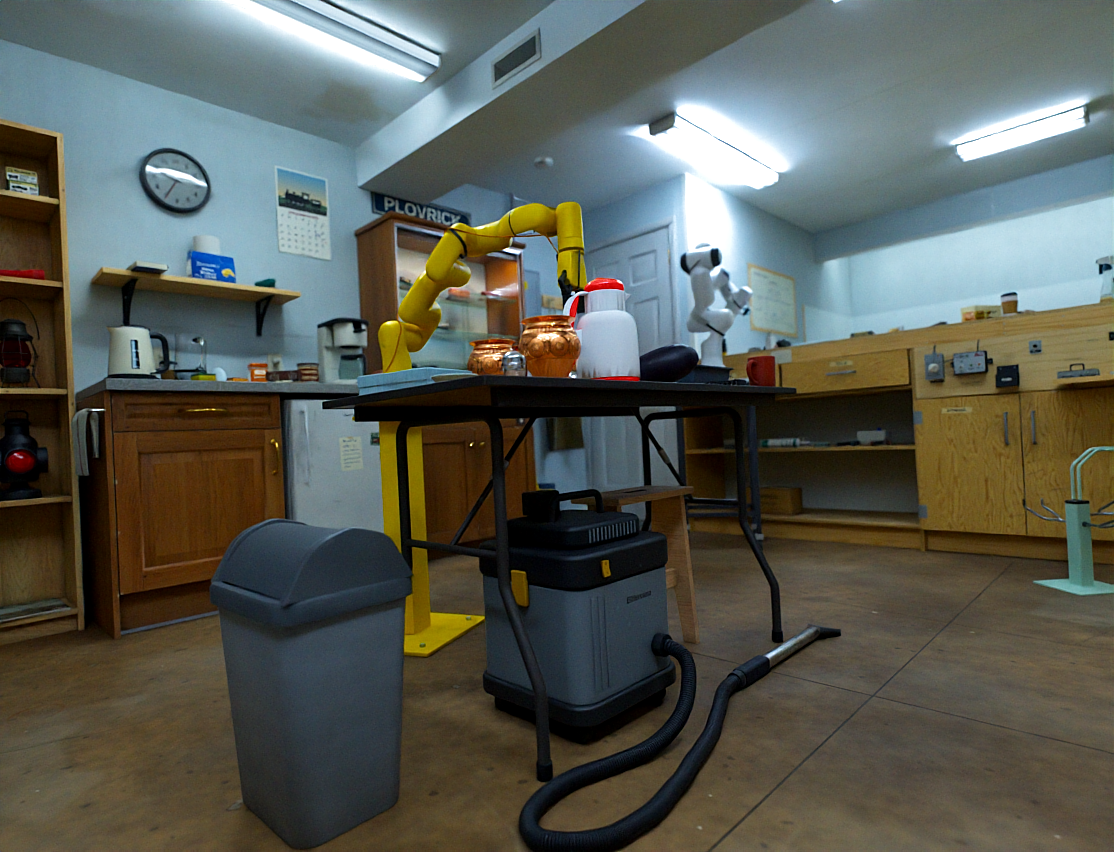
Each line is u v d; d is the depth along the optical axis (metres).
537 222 1.794
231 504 2.495
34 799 1.190
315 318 3.354
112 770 1.286
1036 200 4.470
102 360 2.681
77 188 2.645
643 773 1.172
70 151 2.633
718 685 1.555
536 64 2.517
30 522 2.477
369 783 1.068
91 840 1.053
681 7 2.181
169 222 2.883
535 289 4.385
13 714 1.599
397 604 1.104
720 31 2.324
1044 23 2.736
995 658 1.636
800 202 4.795
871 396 3.565
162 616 2.367
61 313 2.413
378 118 3.245
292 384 2.645
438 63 2.721
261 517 2.578
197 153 2.979
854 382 3.176
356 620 1.046
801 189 4.530
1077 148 4.064
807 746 1.239
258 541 1.147
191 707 1.586
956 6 2.592
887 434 3.330
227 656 1.125
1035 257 5.146
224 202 3.055
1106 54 3.000
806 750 1.224
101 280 2.617
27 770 1.304
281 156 3.261
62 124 2.618
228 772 1.254
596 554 1.295
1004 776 1.103
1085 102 3.459
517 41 2.591
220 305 3.022
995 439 2.766
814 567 2.772
